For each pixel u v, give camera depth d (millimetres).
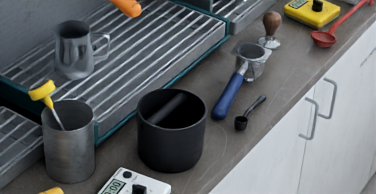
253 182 1754
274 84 1740
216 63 1792
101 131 1527
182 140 1458
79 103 1471
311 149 2023
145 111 1532
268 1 1969
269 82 1745
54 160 1445
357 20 1964
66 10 1743
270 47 1834
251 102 1687
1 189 1451
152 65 1666
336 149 2221
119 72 1691
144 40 1789
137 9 1456
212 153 1557
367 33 2072
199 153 1516
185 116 1562
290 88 1732
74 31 1624
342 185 2430
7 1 1570
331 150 2182
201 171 1515
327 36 1880
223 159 1544
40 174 1488
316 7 1923
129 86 1655
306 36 1895
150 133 1459
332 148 2183
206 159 1542
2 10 1567
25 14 1631
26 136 1524
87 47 1588
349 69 2050
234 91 1648
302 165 2009
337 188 2391
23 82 1601
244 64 1695
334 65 1933
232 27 1873
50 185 1467
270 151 1772
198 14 1833
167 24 1844
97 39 1728
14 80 1654
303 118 1880
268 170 1807
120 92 1637
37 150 1503
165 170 1499
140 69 1703
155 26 1835
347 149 2322
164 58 1738
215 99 1690
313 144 2022
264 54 1701
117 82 1663
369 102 2340
